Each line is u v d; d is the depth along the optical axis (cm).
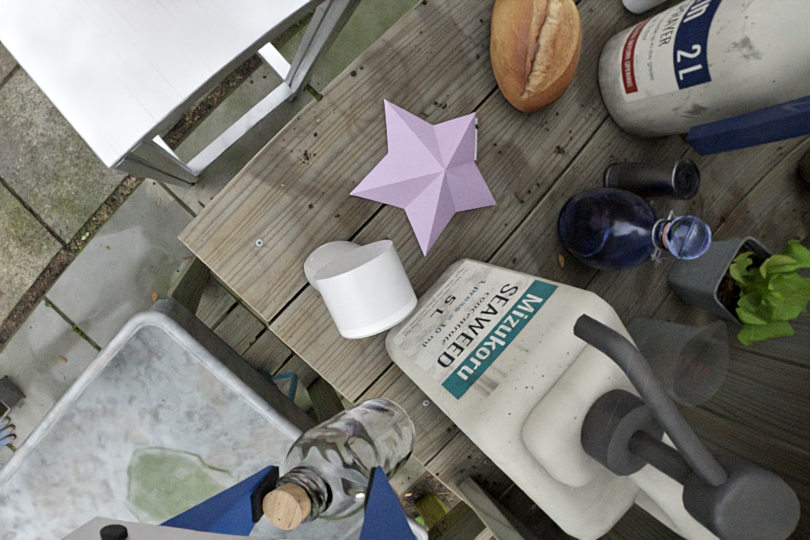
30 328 128.0
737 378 51.2
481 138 48.5
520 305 33.5
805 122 30.3
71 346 130.3
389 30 45.7
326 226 47.9
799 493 41.1
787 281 44.4
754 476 16.4
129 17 41.9
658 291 54.8
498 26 42.3
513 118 48.7
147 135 44.9
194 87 43.9
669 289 55.0
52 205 124.3
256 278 47.8
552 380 27.5
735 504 16.3
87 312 129.5
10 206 122.6
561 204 50.9
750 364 51.1
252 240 47.2
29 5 40.3
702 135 36.0
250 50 46.3
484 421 28.5
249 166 46.1
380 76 46.3
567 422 25.1
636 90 43.6
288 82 111.9
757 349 51.7
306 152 46.6
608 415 23.3
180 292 69.0
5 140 119.7
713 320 57.1
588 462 25.5
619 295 53.9
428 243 48.6
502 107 48.3
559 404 25.9
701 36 35.4
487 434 28.1
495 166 49.2
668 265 54.4
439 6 45.9
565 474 25.9
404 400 51.7
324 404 96.9
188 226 46.2
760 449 44.8
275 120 128.4
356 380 50.6
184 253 130.7
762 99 34.2
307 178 47.0
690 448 16.2
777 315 43.9
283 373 101.6
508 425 27.6
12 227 123.5
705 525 17.2
